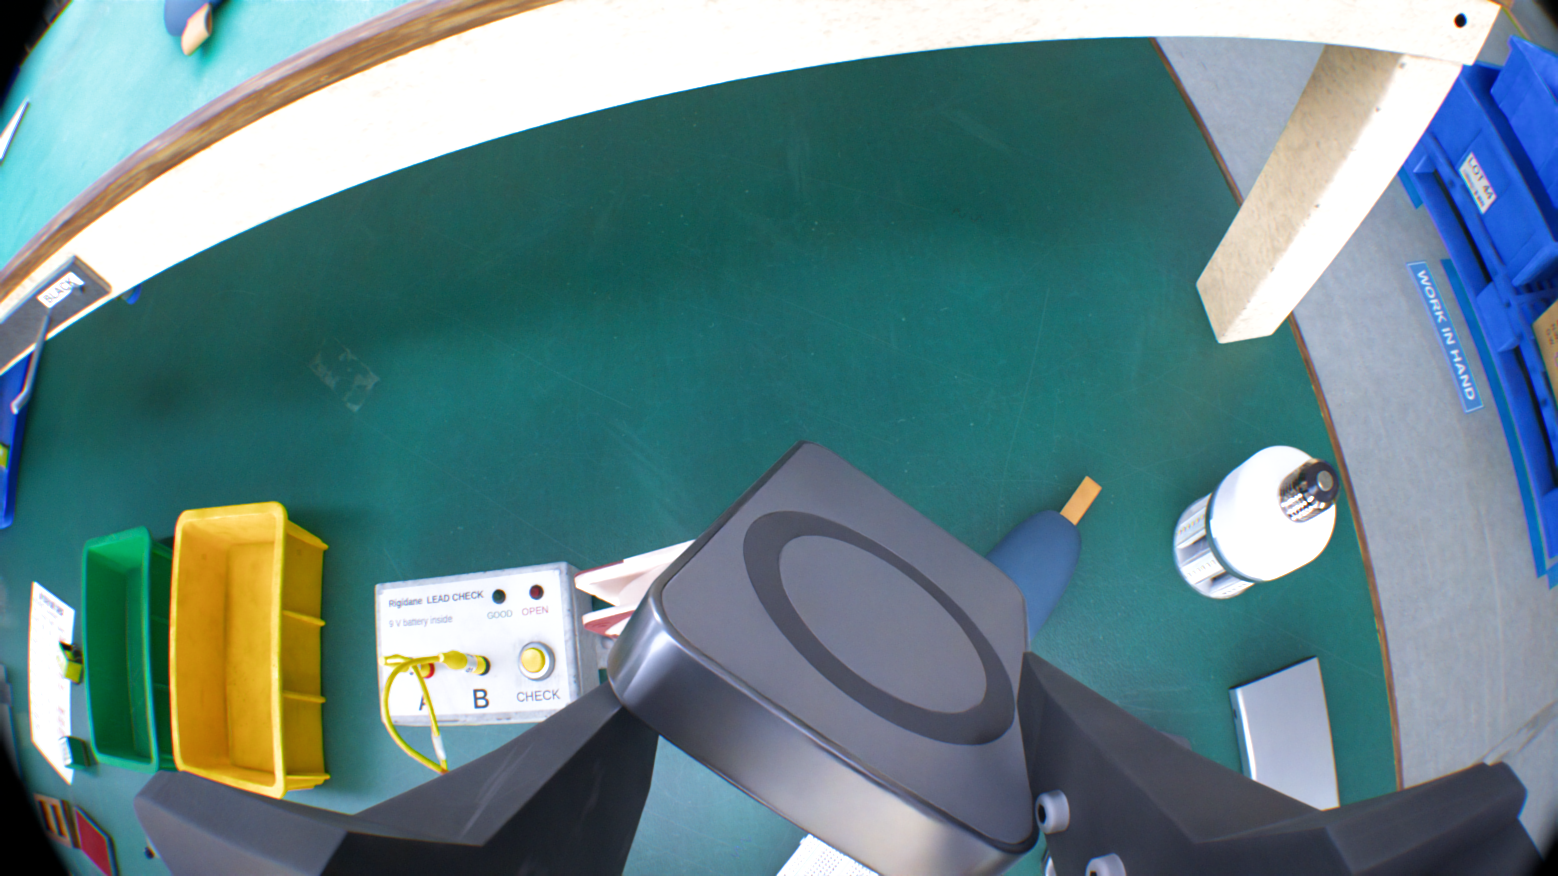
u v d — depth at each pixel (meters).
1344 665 0.403
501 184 0.602
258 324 0.586
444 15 0.181
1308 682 0.390
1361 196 0.327
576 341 0.539
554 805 0.080
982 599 0.163
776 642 0.107
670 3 0.200
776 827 0.413
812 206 0.560
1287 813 0.062
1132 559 0.448
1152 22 0.222
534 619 0.428
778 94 0.604
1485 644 1.001
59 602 0.506
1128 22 0.222
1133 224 0.531
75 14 0.331
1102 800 0.083
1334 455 0.454
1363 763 0.376
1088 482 0.456
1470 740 0.940
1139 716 0.413
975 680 0.129
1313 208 0.340
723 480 0.492
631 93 0.231
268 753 0.445
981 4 0.214
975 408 0.493
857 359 0.513
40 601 0.509
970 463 0.480
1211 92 1.496
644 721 0.098
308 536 0.478
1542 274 1.068
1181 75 1.519
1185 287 0.509
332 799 0.433
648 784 0.109
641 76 0.225
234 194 0.221
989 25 0.222
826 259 0.542
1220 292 0.470
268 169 0.217
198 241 0.236
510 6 0.185
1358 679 0.397
